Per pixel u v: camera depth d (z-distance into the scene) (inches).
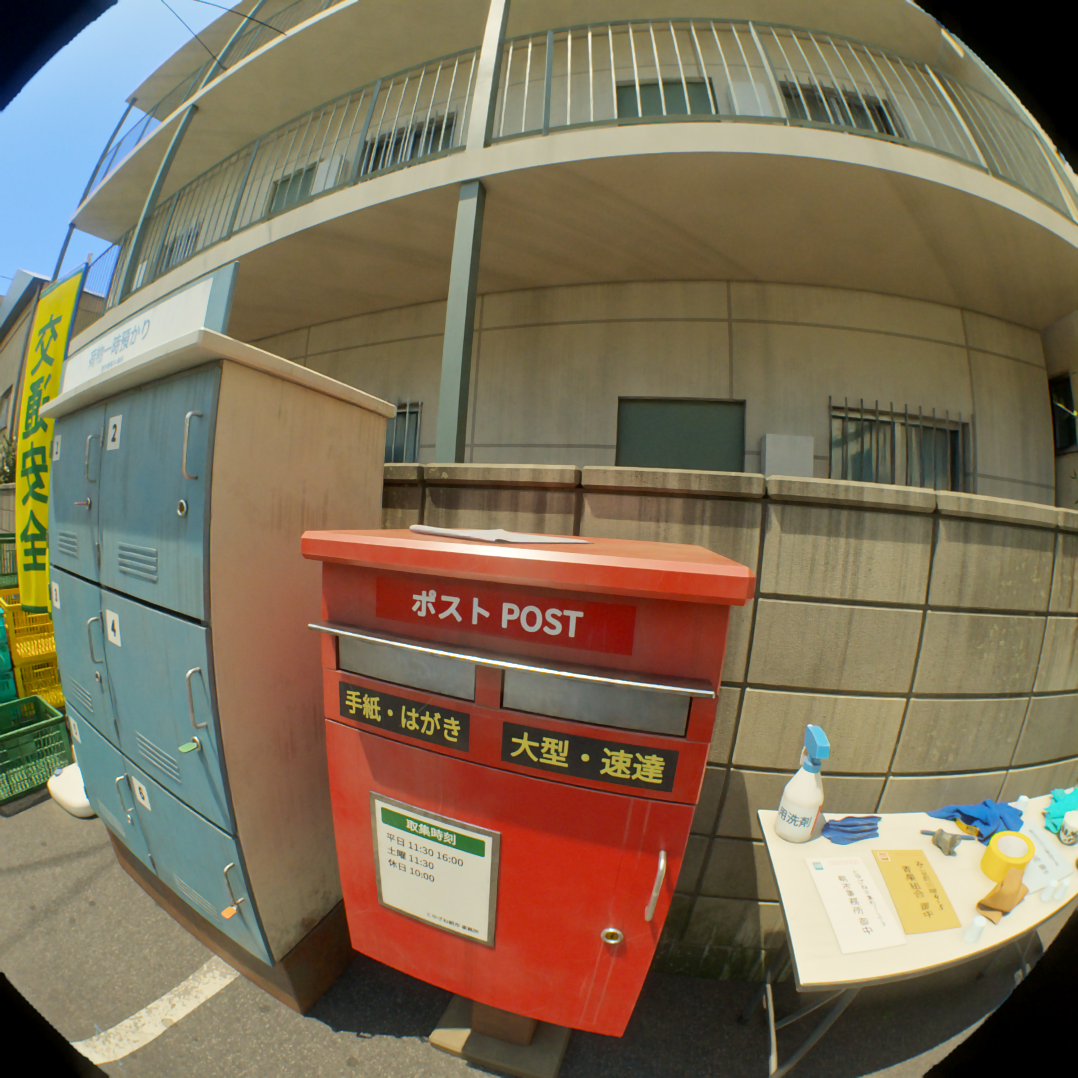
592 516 37.21
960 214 47.00
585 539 29.20
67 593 32.21
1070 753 20.67
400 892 20.34
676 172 63.85
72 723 34.85
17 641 62.07
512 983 18.54
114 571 27.57
